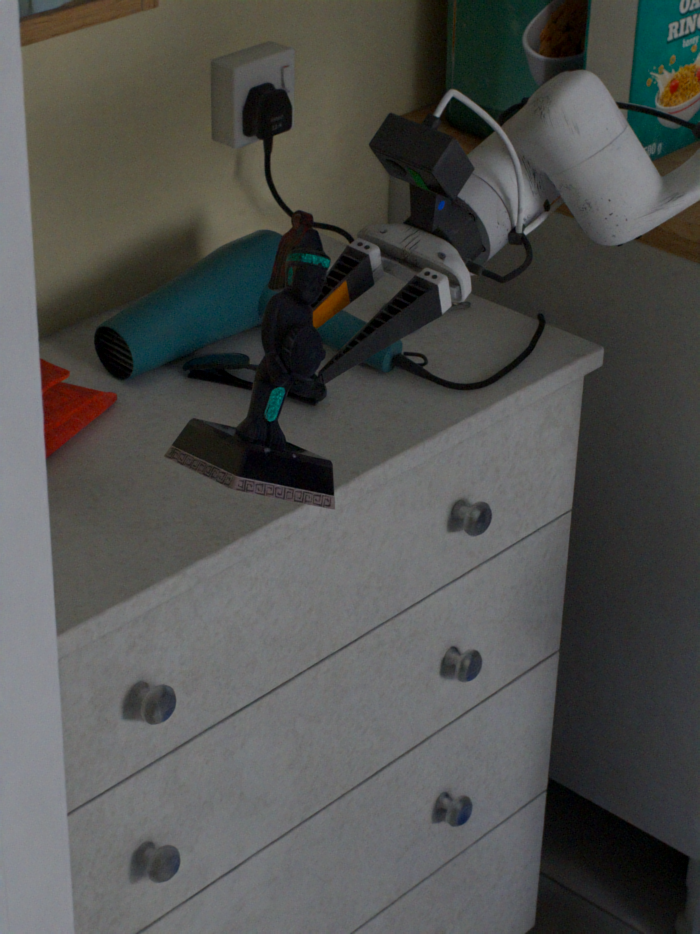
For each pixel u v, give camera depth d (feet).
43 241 6.413
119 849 5.701
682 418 7.021
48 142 6.280
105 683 5.395
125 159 6.546
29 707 3.764
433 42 7.480
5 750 3.758
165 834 5.836
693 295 6.797
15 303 3.375
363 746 6.445
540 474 6.641
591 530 7.511
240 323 6.460
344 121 7.272
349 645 6.185
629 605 7.516
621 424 7.223
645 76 6.915
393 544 6.159
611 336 7.107
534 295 7.286
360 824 6.602
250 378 6.335
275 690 5.984
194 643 5.614
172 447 5.171
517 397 6.298
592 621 7.679
